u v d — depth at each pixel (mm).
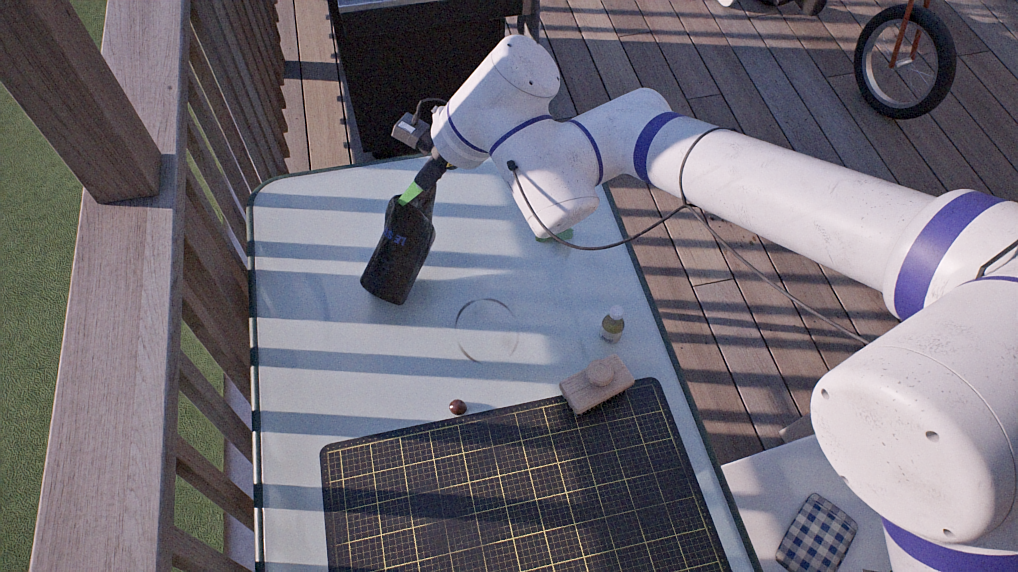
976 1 2946
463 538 1059
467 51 2086
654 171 862
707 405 1947
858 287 2165
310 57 2730
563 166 886
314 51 2749
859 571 1321
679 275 2184
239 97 1802
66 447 808
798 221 685
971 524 427
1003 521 430
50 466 796
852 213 640
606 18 2876
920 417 423
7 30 760
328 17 2864
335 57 2733
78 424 823
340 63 2713
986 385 426
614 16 2884
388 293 1222
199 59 1403
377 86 2122
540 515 1079
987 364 435
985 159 2460
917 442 433
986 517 418
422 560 1042
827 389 486
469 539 1059
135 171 965
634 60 2736
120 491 781
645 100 938
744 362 2020
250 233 1374
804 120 2561
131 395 843
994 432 414
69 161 926
